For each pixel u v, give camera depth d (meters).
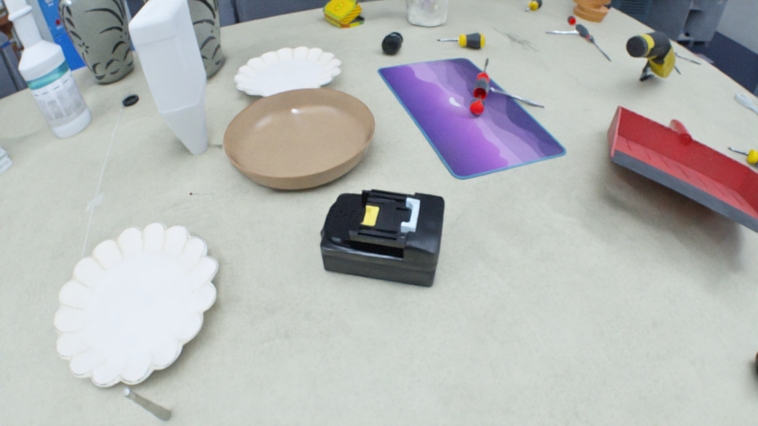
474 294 0.359
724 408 0.257
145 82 0.669
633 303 0.345
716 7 2.915
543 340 0.323
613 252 0.390
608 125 0.564
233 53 0.737
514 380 0.299
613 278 0.367
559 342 0.321
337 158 0.484
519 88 0.632
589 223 0.420
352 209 0.370
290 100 0.552
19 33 0.415
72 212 0.428
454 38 0.778
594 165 0.493
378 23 0.835
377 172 0.477
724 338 0.306
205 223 0.418
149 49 0.365
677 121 0.545
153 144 0.525
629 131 0.529
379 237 0.336
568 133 0.543
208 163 0.490
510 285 0.365
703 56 3.090
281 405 0.285
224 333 0.327
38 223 0.414
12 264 0.366
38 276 0.357
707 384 0.276
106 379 0.268
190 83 0.414
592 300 0.350
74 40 0.573
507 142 0.520
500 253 0.392
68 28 0.550
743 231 0.407
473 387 0.296
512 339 0.326
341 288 0.363
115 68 0.652
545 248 0.396
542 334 0.328
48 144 0.541
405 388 0.297
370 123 0.497
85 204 0.439
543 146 0.516
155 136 0.539
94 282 0.345
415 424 0.276
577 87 0.648
